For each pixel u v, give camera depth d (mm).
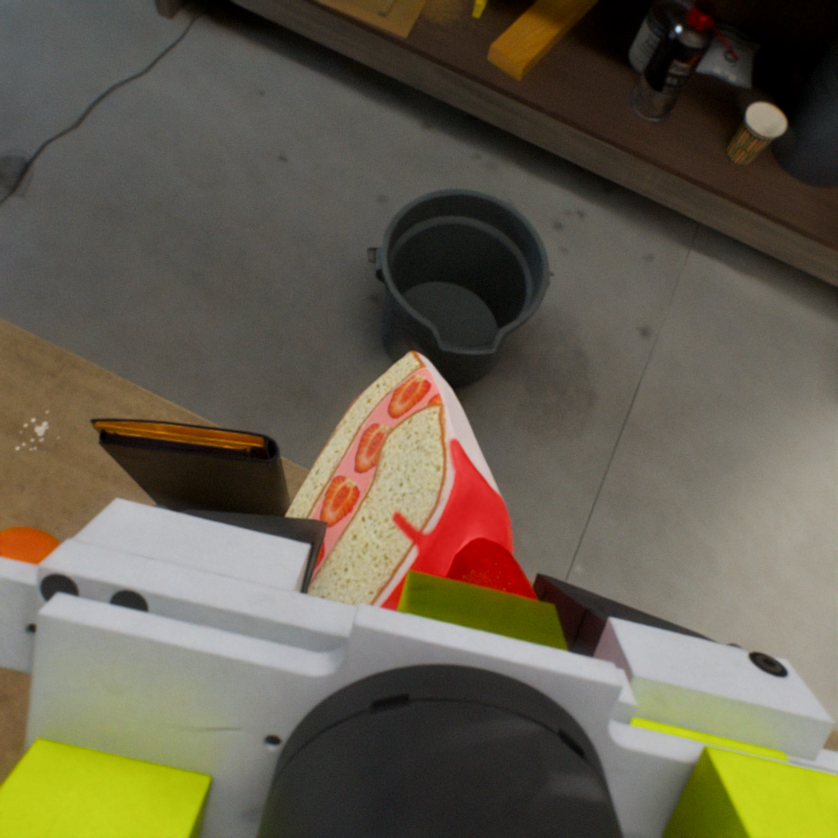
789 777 111
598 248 1720
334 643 121
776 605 1469
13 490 517
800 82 1603
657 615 1428
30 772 109
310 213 1644
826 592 1494
